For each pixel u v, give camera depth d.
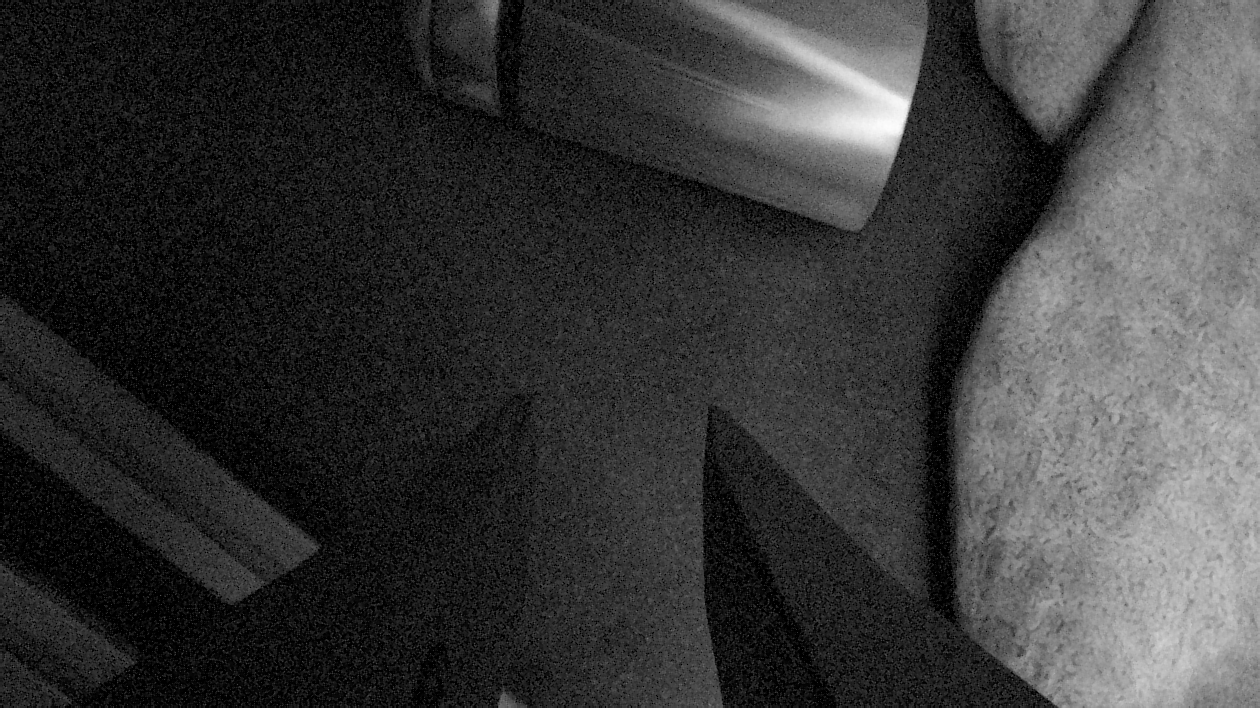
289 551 0.234
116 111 0.250
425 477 0.093
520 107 0.252
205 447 0.248
